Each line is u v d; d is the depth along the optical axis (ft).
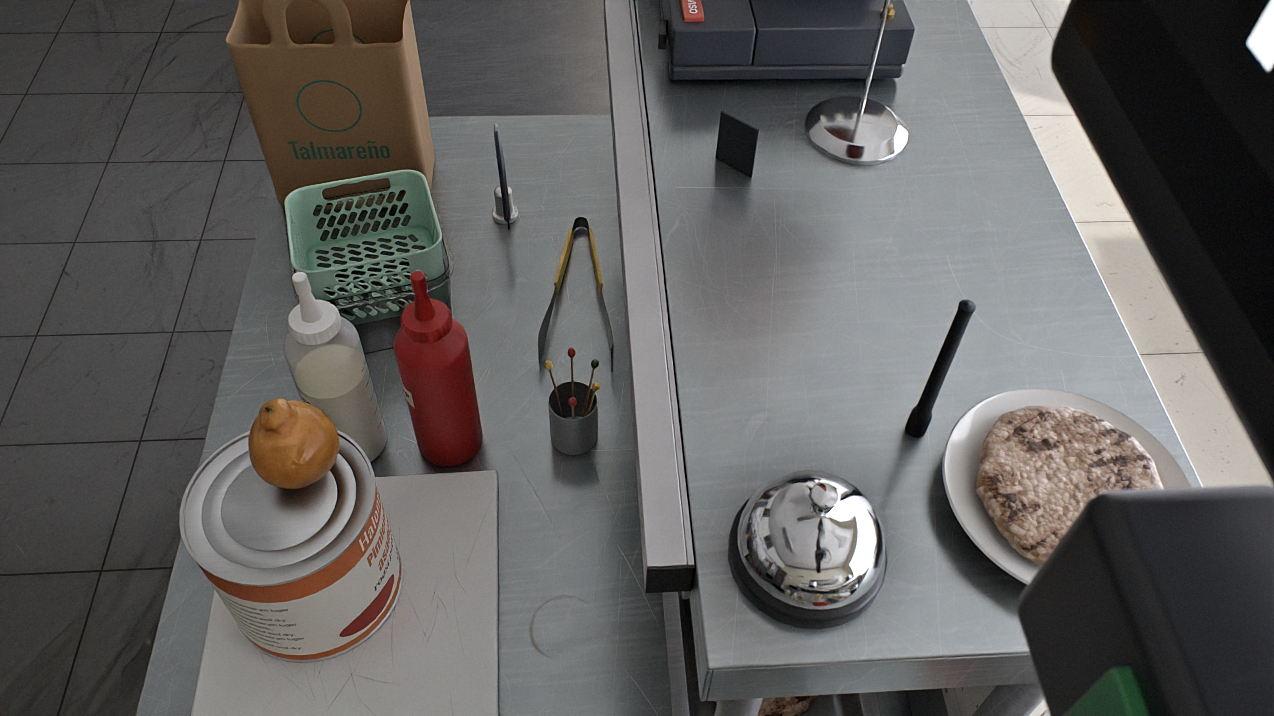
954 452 1.882
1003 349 2.115
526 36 7.852
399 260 3.794
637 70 2.695
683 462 1.912
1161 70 0.675
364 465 2.784
